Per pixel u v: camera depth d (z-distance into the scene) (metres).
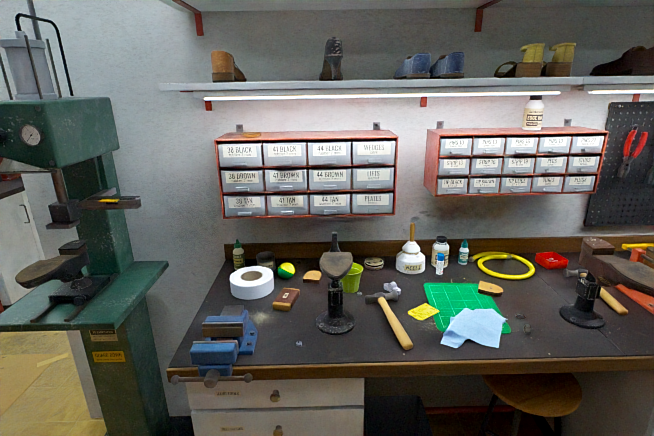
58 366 2.324
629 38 1.413
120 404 1.578
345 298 1.348
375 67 1.430
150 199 1.582
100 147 1.307
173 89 1.159
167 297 1.735
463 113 1.491
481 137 1.508
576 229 1.662
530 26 1.394
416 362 1.038
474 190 1.422
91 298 1.281
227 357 0.941
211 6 1.270
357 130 1.490
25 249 2.932
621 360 1.041
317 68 1.427
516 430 1.320
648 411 1.212
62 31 1.370
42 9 1.346
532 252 1.672
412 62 1.179
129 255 1.545
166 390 1.908
